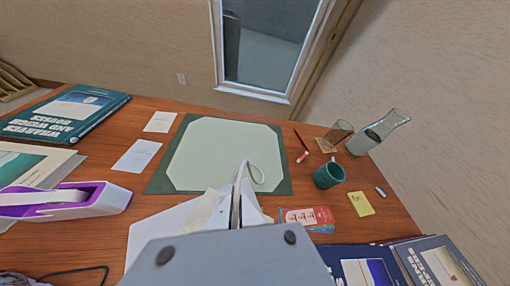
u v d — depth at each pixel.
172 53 1.043
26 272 0.204
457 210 0.397
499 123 0.348
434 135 0.462
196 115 0.500
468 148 0.390
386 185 0.518
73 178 0.292
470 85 0.399
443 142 0.440
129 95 0.464
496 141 0.349
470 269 0.309
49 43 0.965
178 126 0.452
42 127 0.321
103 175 0.309
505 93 0.344
